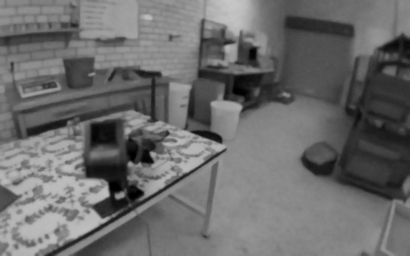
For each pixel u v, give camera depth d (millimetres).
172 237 1375
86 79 1571
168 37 2908
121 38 2241
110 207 635
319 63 6481
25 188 653
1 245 402
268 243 1344
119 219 649
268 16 5648
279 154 2666
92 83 1681
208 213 1302
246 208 1700
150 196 733
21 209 553
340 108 5757
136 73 2129
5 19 1249
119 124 425
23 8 1345
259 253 1264
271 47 6491
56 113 1351
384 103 1596
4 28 1179
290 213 1637
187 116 3836
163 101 2682
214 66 3480
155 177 835
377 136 1937
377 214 1521
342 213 1595
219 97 3315
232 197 1832
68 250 503
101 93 1653
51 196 646
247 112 4361
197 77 3753
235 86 4949
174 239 1359
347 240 1295
